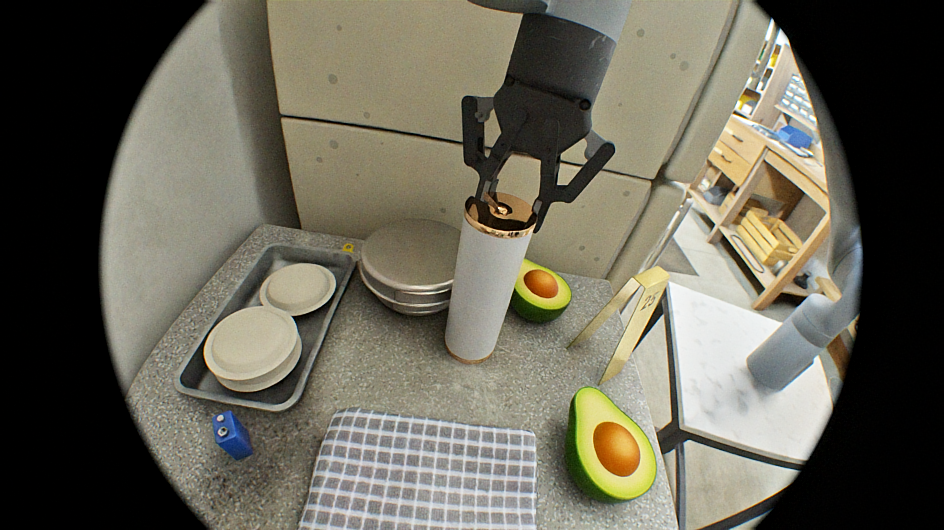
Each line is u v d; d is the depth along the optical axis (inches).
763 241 84.56
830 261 18.94
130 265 11.83
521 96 10.19
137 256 12.20
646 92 15.01
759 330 28.73
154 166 12.33
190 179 14.76
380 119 16.77
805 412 22.07
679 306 29.47
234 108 16.82
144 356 13.01
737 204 91.90
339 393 13.05
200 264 16.50
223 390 12.00
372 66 15.07
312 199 20.21
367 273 15.01
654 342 66.00
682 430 20.85
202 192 15.78
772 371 22.91
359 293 17.19
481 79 15.25
